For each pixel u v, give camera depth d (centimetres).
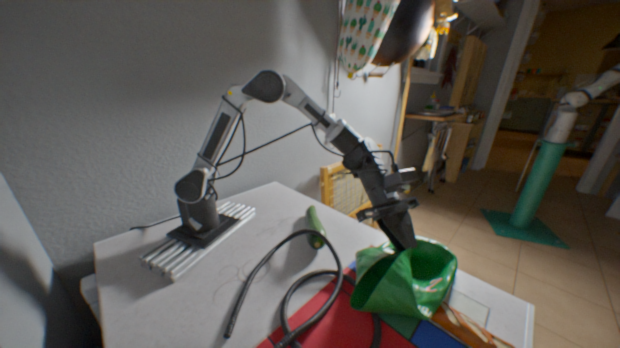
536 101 529.8
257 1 70.0
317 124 45.6
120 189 58.5
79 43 46.6
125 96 54.1
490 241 162.7
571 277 132.2
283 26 78.7
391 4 72.1
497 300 41.6
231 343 34.2
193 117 66.2
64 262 54.6
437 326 36.7
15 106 43.1
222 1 63.2
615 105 343.1
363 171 46.7
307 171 109.7
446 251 45.2
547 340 98.8
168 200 67.7
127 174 58.7
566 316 109.4
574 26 489.9
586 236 169.4
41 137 46.5
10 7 39.8
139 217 63.5
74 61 46.8
